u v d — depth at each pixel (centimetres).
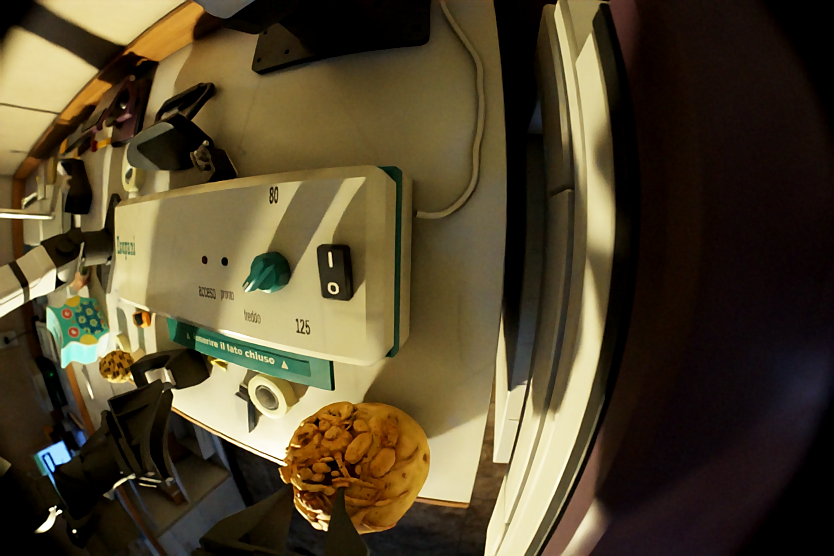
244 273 21.6
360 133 27.2
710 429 6.1
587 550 7.7
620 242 10.7
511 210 70.6
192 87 30.2
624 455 7.6
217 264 22.3
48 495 11.7
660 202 7.3
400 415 24.4
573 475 11.3
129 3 20.1
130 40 27.5
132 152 28.2
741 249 5.5
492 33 23.0
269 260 18.6
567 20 14.3
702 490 6.1
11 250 70.4
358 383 30.1
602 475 8.4
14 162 54.4
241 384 33.9
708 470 6.1
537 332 27.4
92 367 81.0
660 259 7.4
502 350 71.5
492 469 121.5
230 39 30.3
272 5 15.5
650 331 7.6
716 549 5.7
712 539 5.8
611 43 8.9
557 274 21.1
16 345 70.5
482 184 25.1
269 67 27.9
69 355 37.0
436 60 24.7
